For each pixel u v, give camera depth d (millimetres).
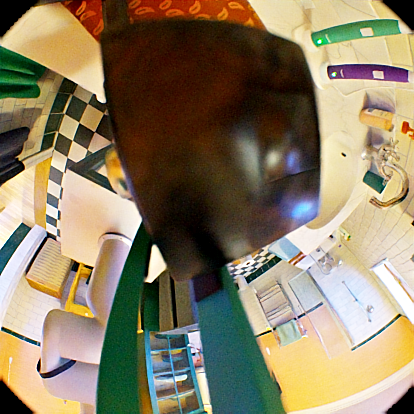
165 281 1524
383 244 566
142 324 1247
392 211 365
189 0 66
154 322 1322
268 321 1810
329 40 78
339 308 1216
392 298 643
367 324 801
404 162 195
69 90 474
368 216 612
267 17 91
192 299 1202
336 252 1622
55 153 690
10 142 198
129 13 58
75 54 74
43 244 1020
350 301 1147
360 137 263
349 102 195
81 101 575
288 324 1555
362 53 95
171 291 1415
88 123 681
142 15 70
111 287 239
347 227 1086
